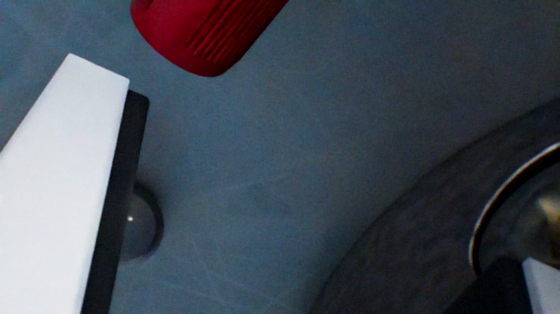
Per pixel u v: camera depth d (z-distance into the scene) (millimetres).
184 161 161
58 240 61
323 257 163
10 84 163
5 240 59
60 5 154
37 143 66
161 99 157
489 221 129
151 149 162
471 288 82
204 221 165
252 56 150
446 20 141
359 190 156
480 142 145
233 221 164
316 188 157
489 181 135
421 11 141
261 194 160
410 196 150
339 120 151
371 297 139
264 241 164
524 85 142
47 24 156
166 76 155
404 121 149
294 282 166
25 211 61
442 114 147
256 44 149
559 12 137
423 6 141
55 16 155
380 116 150
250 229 164
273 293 168
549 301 77
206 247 167
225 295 171
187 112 157
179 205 165
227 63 136
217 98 155
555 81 141
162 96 157
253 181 160
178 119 158
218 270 169
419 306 126
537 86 142
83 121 69
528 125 140
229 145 158
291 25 147
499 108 145
